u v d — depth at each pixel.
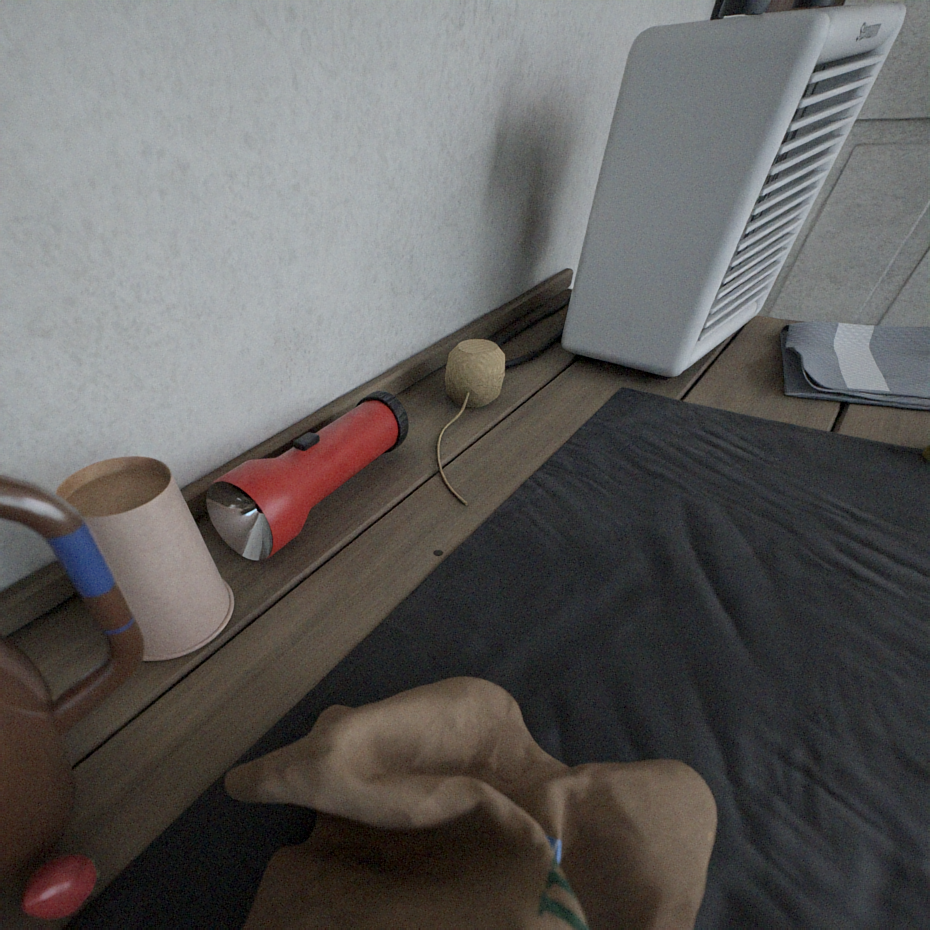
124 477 0.279
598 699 0.272
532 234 0.627
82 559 0.163
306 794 0.180
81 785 0.250
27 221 0.253
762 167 0.397
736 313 0.530
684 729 0.259
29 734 0.187
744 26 0.370
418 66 0.394
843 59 0.468
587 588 0.329
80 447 0.317
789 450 0.428
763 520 0.369
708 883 0.211
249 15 0.293
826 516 0.369
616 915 0.182
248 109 0.311
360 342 0.471
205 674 0.293
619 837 0.188
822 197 1.441
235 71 0.298
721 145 0.402
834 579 0.327
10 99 0.234
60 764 0.214
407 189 0.437
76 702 0.203
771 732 0.257
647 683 0.278
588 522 0.374
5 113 0.234
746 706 0.267
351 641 0.306
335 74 0.345
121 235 0.286
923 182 1.329
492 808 0.169
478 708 0.231
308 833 0.230
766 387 0.509
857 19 0.383
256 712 0.275
